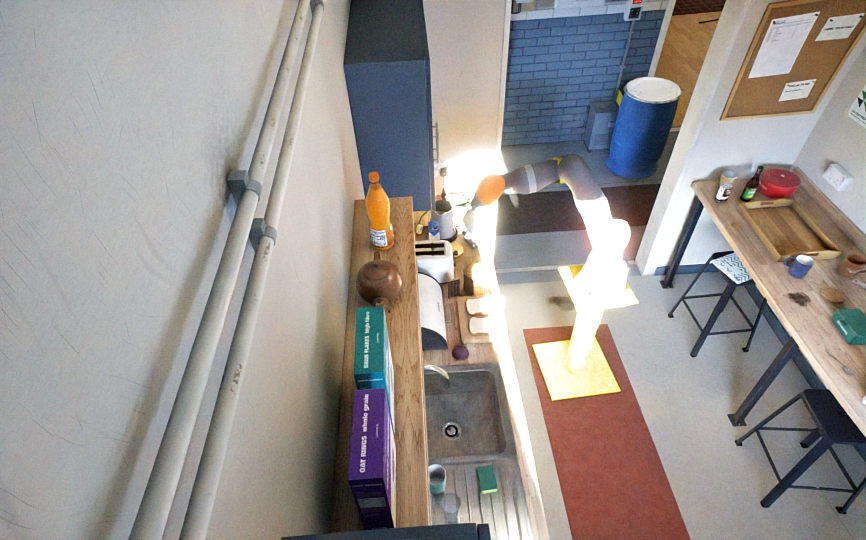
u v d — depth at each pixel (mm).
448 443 2434
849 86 3047
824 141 3213
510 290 4082
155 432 480
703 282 4072
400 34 2159
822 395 2655
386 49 2067
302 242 1100
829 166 3128
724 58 2927
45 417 350
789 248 2993
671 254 3994
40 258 353
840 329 2594
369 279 1562
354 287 1701
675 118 5705
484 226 3220
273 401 833
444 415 2532
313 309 1162
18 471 329
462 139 3188
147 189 493
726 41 2890
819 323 2642
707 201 3316
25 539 334
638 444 3187
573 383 3471
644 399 3398
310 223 1193
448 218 3022
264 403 788
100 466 401
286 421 900
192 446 550
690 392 3424
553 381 3486
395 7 2359
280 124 994
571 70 4957
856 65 3009
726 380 3477
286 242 972
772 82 3048
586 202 2583
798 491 2990
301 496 972
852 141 3031
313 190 1255
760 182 3348
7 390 322
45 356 352
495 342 2608
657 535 2839
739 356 3602
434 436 2460
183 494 526
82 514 381
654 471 3073
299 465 969
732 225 3155
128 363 444
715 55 2994
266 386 802
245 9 834
